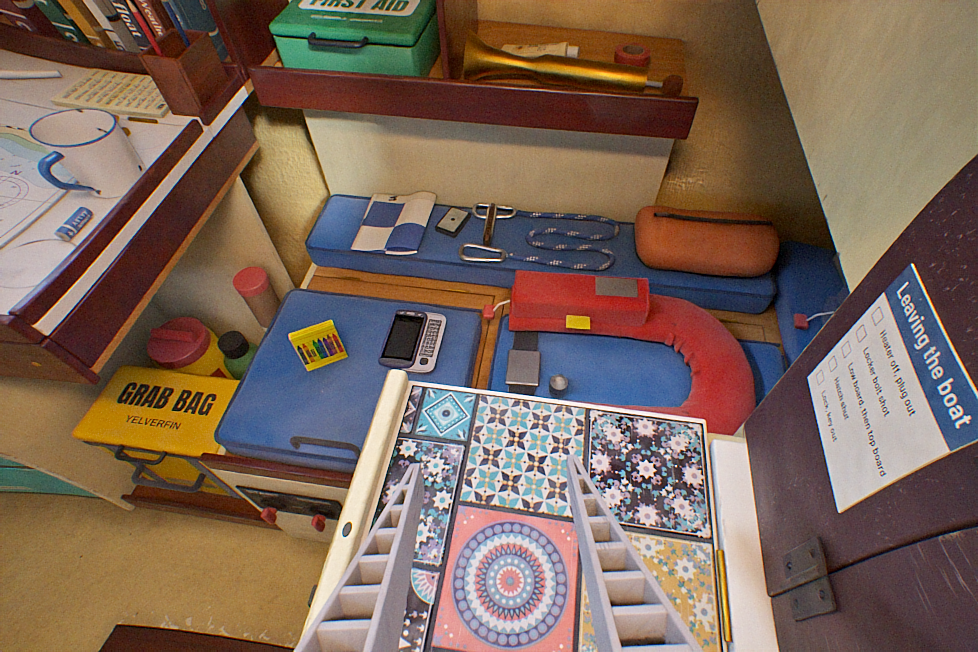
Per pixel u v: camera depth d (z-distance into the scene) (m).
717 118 1.080
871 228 0.324
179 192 0.760
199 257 1.076
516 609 0.370
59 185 0.652
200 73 0.795
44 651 1.100
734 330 1.039
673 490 0.420
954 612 0.223
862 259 0.330
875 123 0.334
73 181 0.721
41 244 0.654
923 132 0.291
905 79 0.314
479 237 1.099
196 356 1.177
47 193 0.705
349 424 0.841
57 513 1.252
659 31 1.017
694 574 0.383
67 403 1.045
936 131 0.282
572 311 0.880
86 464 1.106
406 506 0.180
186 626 1.105
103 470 1.149
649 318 0.894
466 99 0.862
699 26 0.996
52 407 1.018
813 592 0.308
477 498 0.416
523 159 1.052
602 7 1.013
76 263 0.613
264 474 0.850
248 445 0.826
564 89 0.829
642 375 0.895
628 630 0.135
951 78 0.282
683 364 0.906
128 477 1.220
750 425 0.437
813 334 0.940
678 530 0.401
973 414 0.216
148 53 0.765
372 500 0.416
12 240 0.657
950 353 0.230
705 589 0.376
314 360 0.884
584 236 1.081
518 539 0.398
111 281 0.661
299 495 0.912
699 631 0.361
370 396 0.870
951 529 0.227
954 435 0.224
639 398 0.867
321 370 0.901
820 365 0.334
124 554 1.191
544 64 0.860
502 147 1.037
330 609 0.141
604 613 0.133
